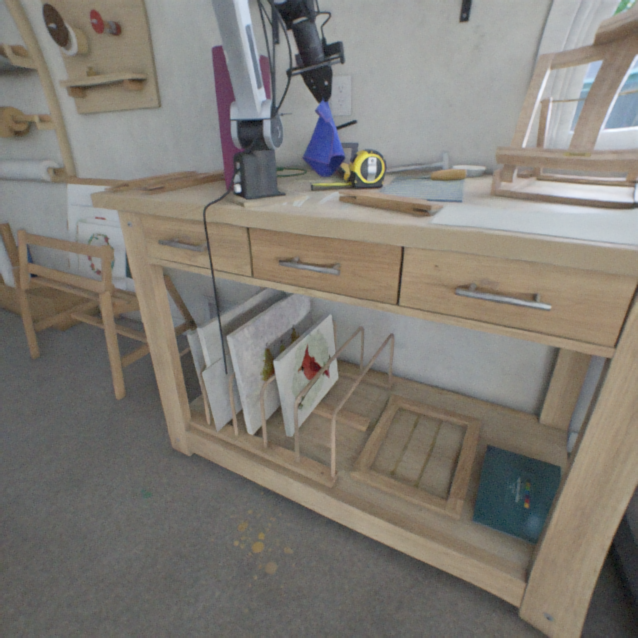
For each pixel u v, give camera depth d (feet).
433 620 2.998
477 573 3.058
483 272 2.142
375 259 2.423
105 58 5.469
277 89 4.489
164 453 4.629
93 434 4.934
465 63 3.510
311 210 2.494
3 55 6.071
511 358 4.392
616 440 2.137
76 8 5.372
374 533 3.478
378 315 5.011
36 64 6.075
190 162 5.537
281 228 2.518
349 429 4.337
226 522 3.813
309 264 2.681
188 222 3.090
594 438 2.192
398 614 3.041
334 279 2.629
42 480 4.288
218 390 4.217
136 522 3.822
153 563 3.451
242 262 2.979
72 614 3.136
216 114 5.018
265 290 4.787
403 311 2.471
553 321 2.063
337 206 2.583
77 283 5.525
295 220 2.442
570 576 2.642
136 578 3.334
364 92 4.044
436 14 3.468
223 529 3.747
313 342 4.388
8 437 4.900
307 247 2.634
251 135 2.627
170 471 4.388
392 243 2.190
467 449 3.963
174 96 5.223
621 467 2.184
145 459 4.553
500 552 3.061
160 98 5.350
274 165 2.754
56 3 5.510
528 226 1.955
